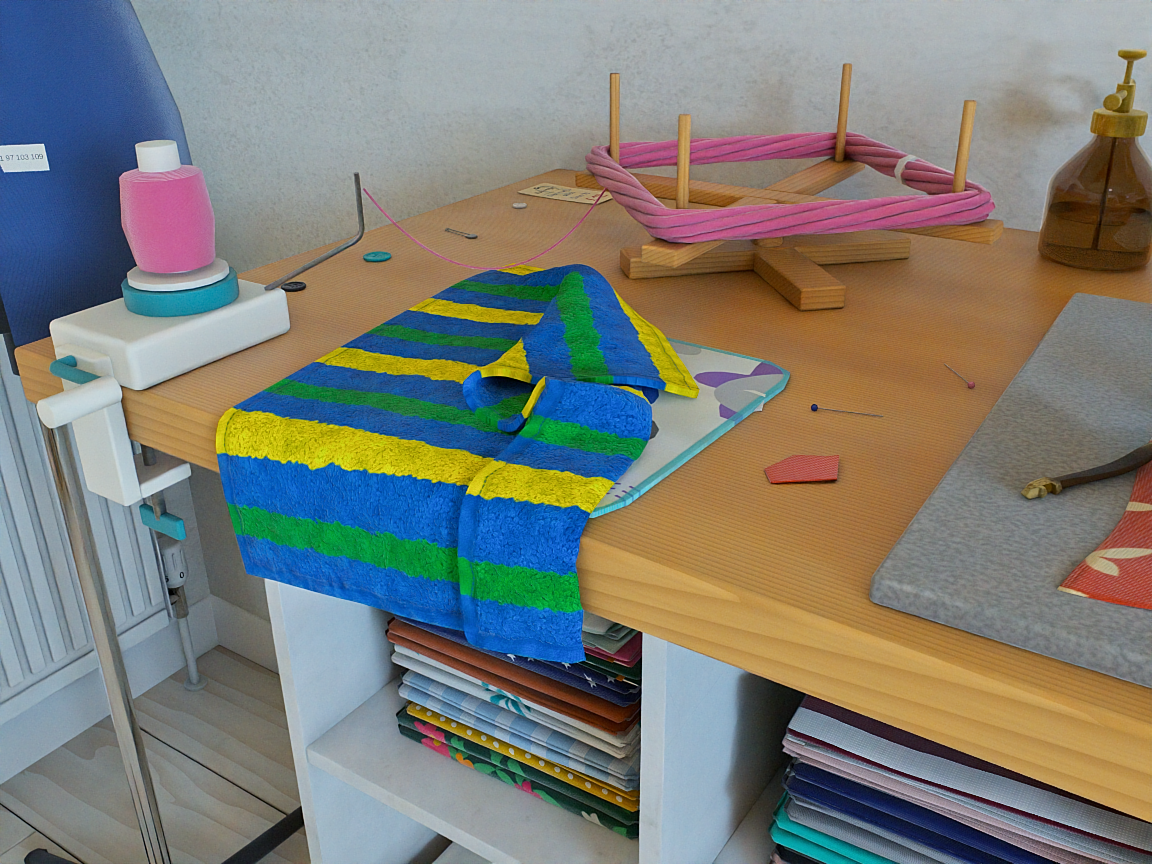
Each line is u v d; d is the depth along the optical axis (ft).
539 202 3.305
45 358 2.210
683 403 1.935
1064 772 1.245
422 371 2.051
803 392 1.994
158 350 2.043
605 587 1.548
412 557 1.710
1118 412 1.796
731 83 3.288
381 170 4.222
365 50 4.042
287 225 4.644
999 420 1.775
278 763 5.398
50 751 5.488
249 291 2.258
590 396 1.720
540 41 3.607
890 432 1.838
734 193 2.648
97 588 3.632
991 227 2.340
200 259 2.142
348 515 1.772
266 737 5.570
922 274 2.613
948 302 2.429
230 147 4.663
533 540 1.554
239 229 4.832
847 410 1.920
